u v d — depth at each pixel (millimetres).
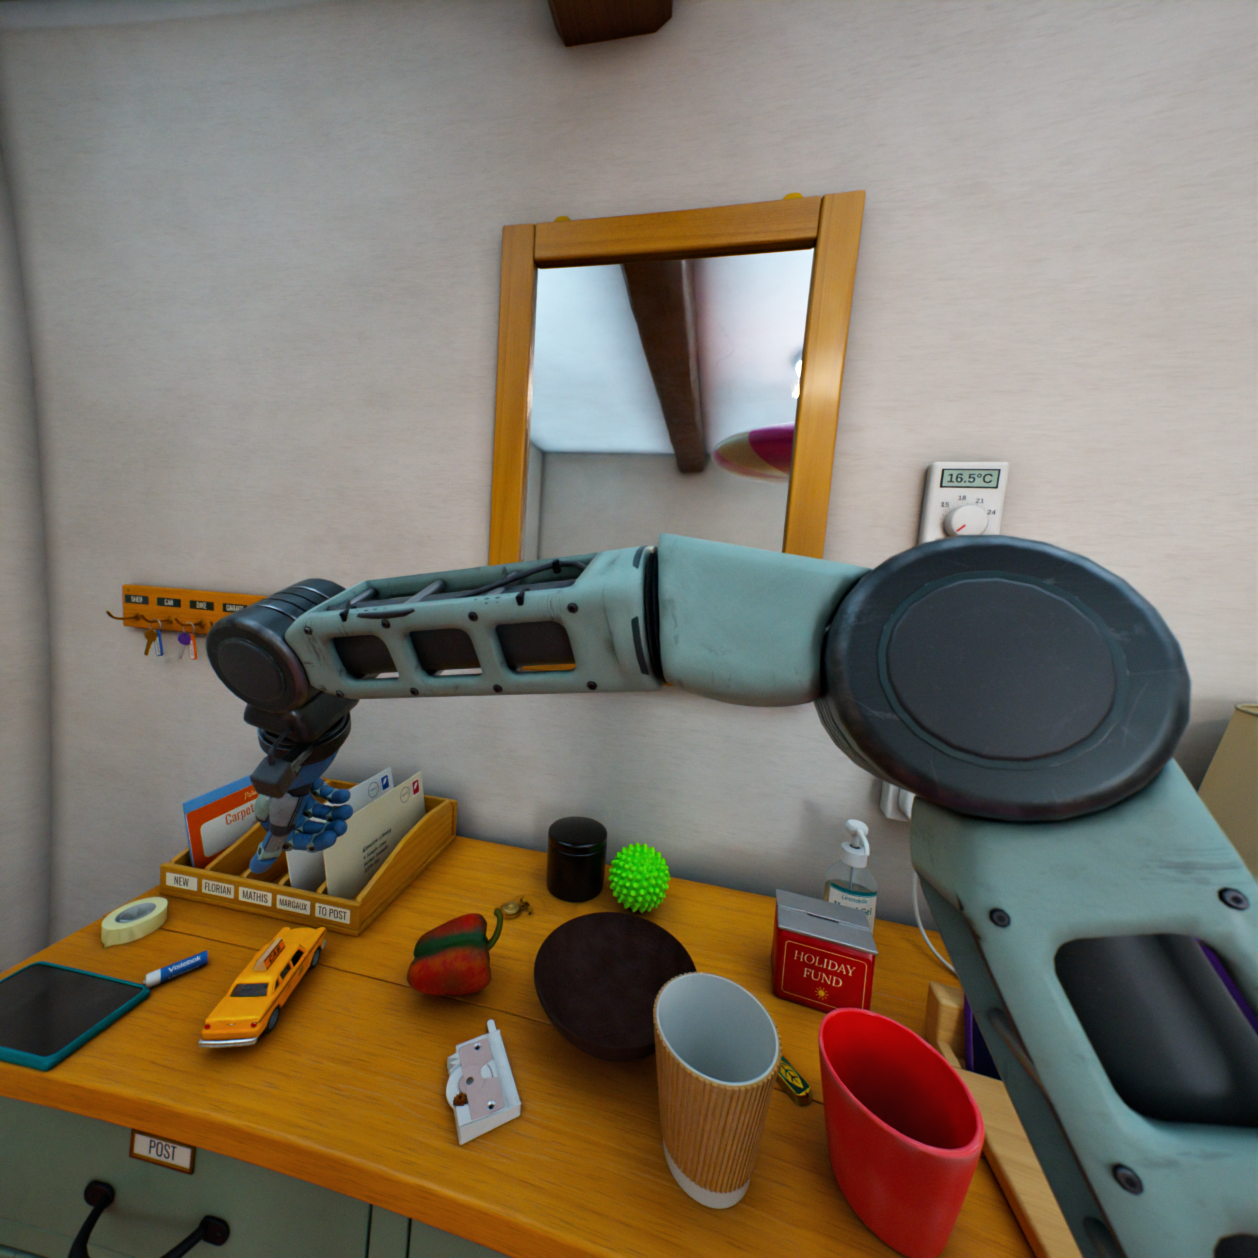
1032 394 664
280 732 375
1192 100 617
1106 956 177
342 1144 420
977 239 665
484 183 801
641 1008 553
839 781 754
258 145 881
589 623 261
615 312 760
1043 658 180
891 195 682
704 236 712
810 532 711
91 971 576
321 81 847
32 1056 478
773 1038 413
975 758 182
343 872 678
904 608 200
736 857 797
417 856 759
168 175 924
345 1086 462
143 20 906
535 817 868
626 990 575
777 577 232
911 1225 373
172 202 927
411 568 883
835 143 692
